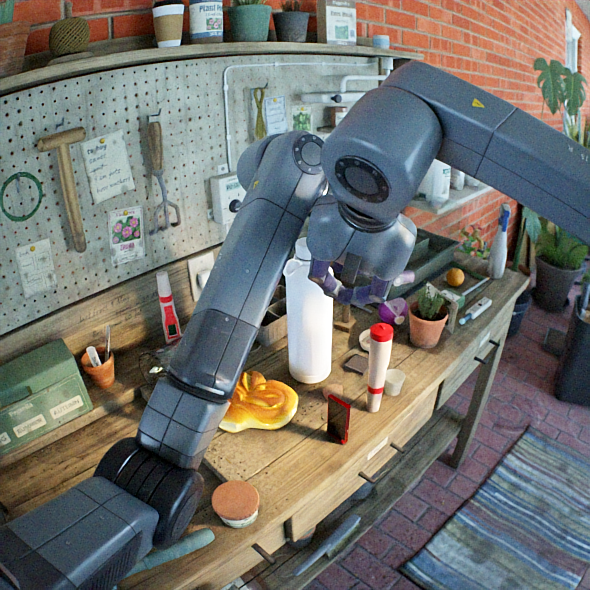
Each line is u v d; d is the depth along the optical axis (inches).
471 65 68.12
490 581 44.30
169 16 26.54
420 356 35.99
